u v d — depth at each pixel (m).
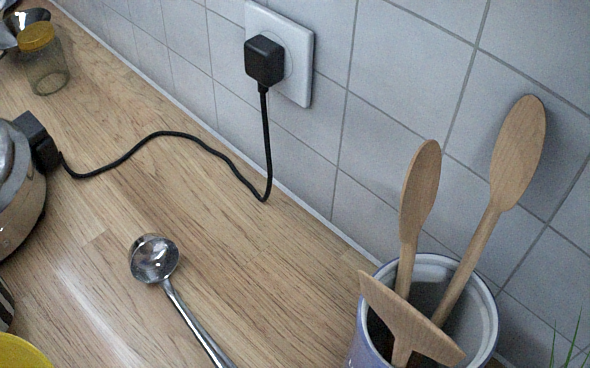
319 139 0.492
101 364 0.449
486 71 0.305
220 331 0.483
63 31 0.834
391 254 0.513
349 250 0.552
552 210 0.324
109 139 0.651
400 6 0.326
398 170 0.430
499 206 0.314
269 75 0.433
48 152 0.571
